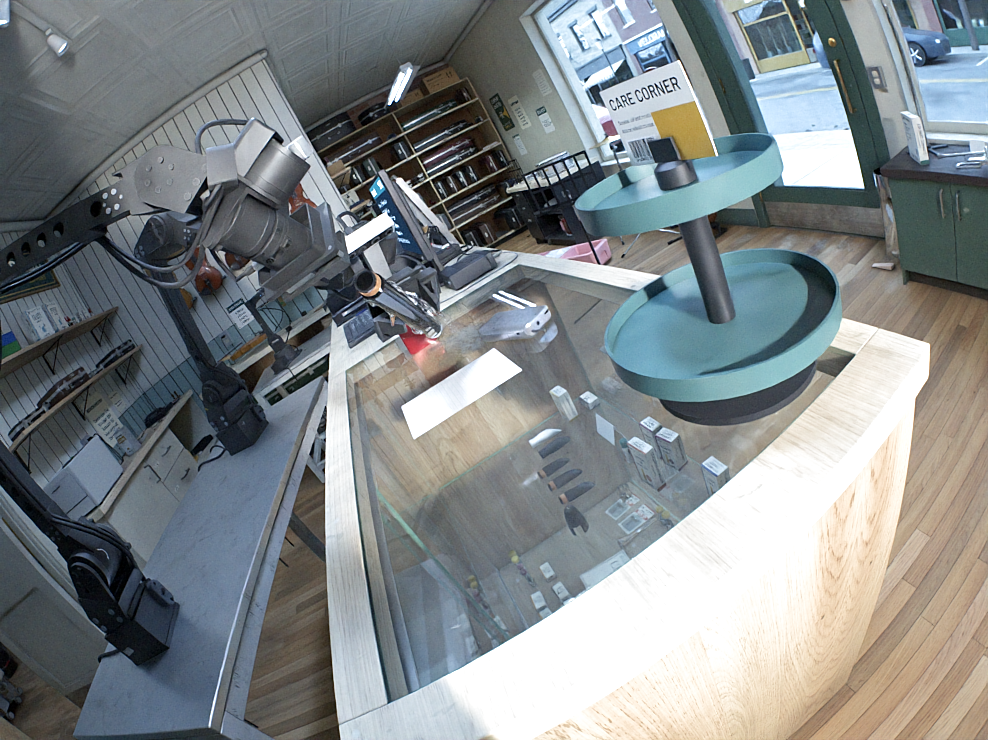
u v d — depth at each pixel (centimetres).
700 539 29.5
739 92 234.4
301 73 355.6
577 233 435.8
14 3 62.4
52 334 187.4
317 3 238.2
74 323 222.4
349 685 31.4
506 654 28.9
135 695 39.0
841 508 32.8
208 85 254.6
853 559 38.5
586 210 33.8
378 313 71.0
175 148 32.8
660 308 47.2
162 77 204.5
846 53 150.1
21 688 195.0
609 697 29.0
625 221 30.8
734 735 46.2
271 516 67.3
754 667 37.6
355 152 541.5
